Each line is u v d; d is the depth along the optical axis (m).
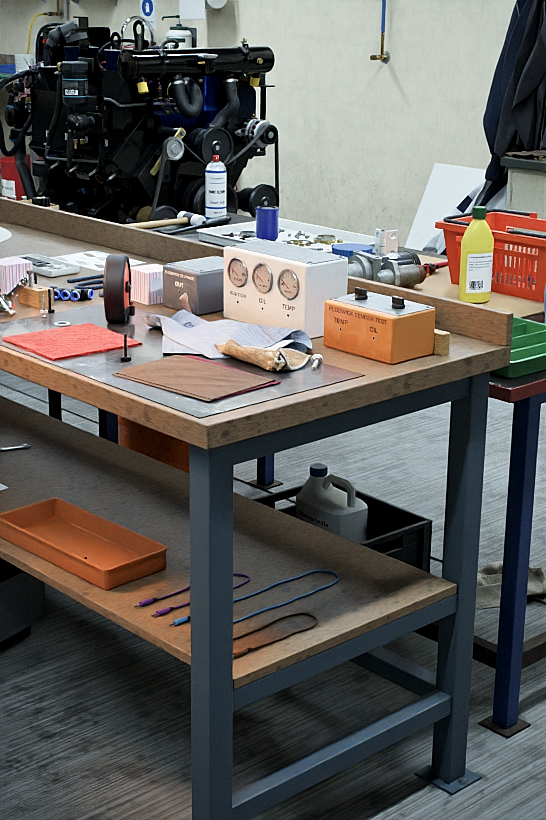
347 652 2.427
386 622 2.484
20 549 2.736
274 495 3.652
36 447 3.323
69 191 5.641
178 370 2.288
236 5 7.562
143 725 2.946
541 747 2.881
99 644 3.299
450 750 2.715
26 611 3.291
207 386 2.201
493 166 6.257
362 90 6.998
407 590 2.575
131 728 2.934
